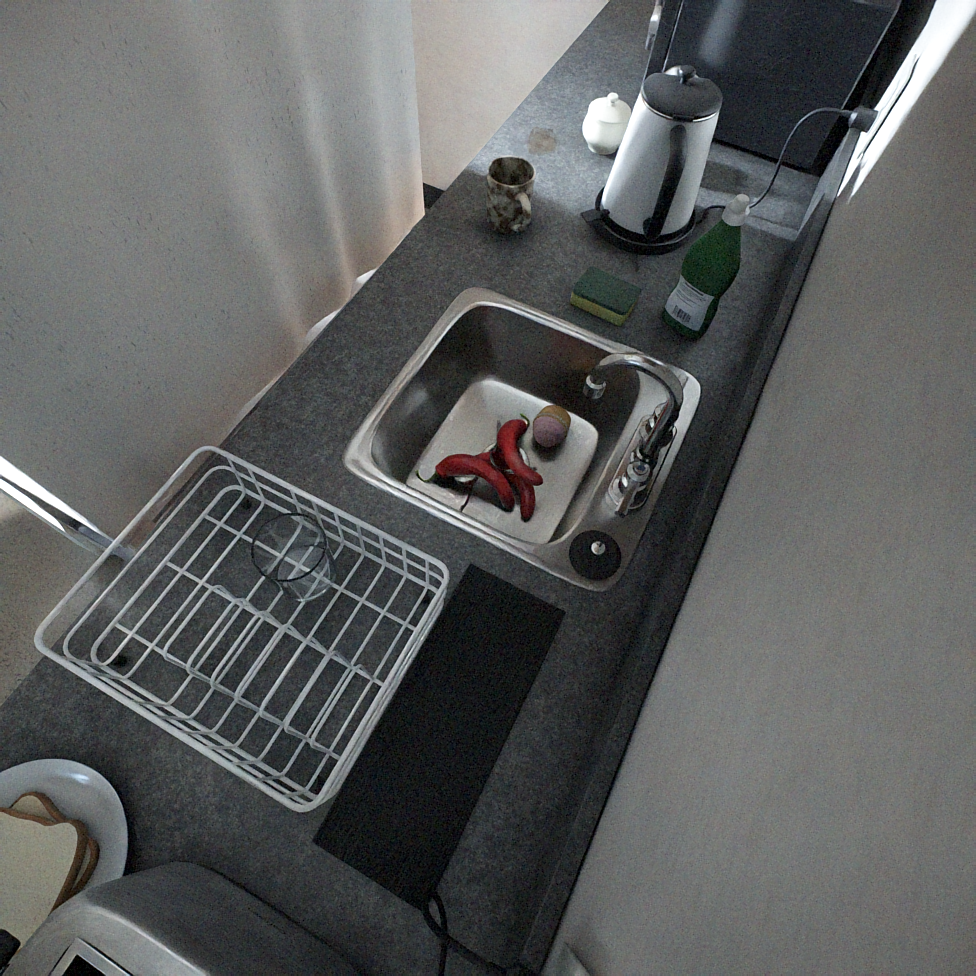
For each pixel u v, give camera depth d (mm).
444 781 641
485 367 1056
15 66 496
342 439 832
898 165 626
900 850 179
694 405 877
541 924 508
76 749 645
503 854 616
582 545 764
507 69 1812
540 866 599
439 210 1052
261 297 892
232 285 834
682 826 352
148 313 724
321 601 728
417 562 755
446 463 942
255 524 770
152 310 729
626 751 572
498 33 1741
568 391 1022
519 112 1191
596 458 989
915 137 611
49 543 1703
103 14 539
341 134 900
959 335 302
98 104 571
